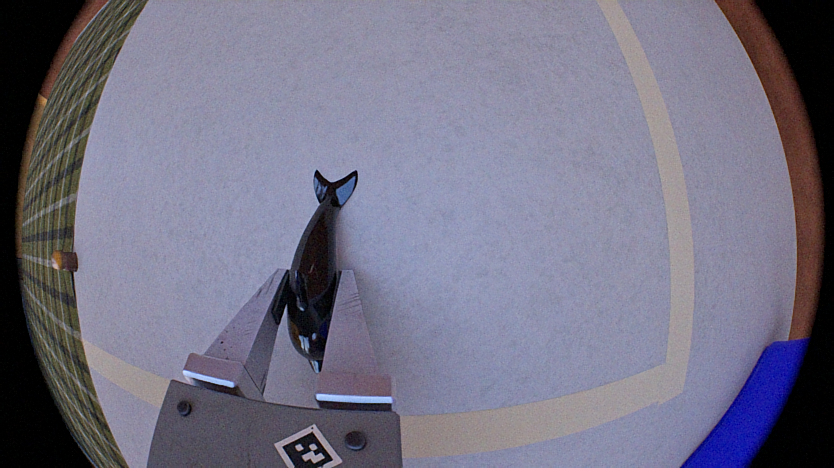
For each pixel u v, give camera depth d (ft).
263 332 0.395
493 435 0.566
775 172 0.674
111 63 0.668
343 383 0.308
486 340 0.592
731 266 0.616
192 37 0.672
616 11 0.705
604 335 0.594
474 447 0.562
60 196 0.602
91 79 0.669
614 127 0.649
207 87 0.648
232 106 0.640
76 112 0.650
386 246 0.609
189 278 0.593
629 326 0.596
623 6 0.713
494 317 0.597
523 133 0.640
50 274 0.557
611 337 0.593
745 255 0.621
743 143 0.673
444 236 0.613
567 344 0.591
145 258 0.594
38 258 0.555
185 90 0.648
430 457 0.559
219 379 0.280
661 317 0.598
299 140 0.631
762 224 0.637
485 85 0.651
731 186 0.646
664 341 0.591
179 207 0.611
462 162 0.630
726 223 0.631
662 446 0.550
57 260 0.445
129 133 0.634
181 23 0.684
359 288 0.599
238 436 0.216
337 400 0.292
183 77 0.653
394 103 0.642
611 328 0.595
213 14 0.683
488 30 0.672
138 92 0.651
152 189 0.615
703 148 0.656
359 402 0.294
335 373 0.319
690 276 0.609
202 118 0.637
